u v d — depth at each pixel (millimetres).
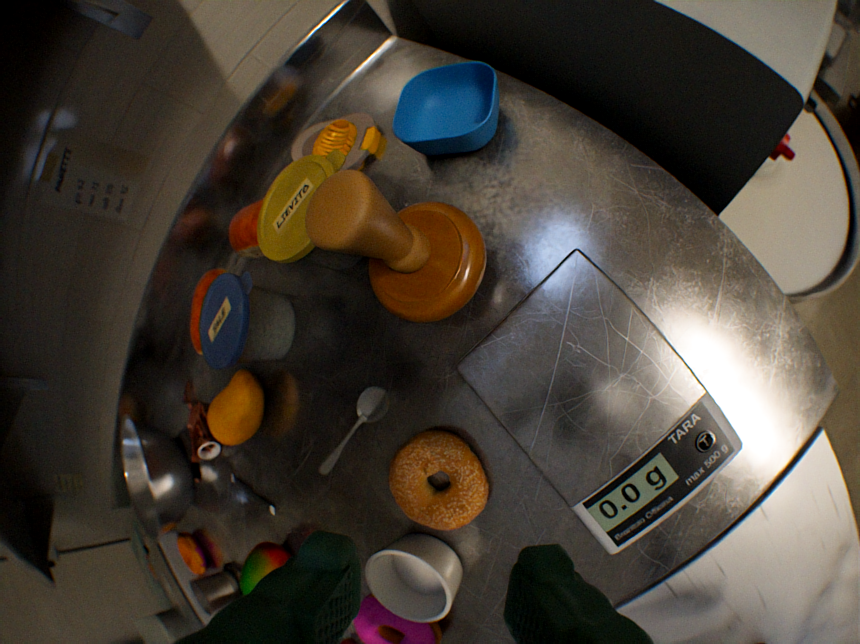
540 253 240
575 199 230
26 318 229
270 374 364
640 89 187
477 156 271
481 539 236
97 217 266
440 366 269
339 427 309
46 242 213
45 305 255
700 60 110
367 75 353
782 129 89
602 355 183
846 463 395
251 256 390
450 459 233
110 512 718
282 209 263
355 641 280
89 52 115
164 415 536
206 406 438
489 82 248
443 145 251
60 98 122
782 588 97
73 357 347
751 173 145
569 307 194
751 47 69
